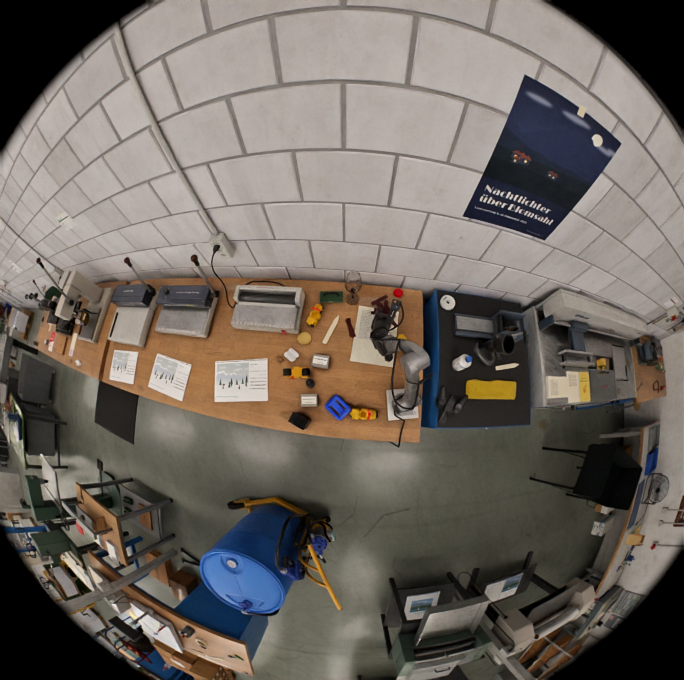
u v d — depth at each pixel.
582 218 0.567
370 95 0.396
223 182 0.687
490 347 1.008
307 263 1.200
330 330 1.207
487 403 1.047
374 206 0.806
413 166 0.608
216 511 1.594
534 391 1.137
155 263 1.192
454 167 0.581
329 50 0.268
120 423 1.775
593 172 0.364
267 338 1.198
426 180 0.651
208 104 0.379
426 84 0.338
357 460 1.785
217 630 0.603
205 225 0.916
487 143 0.461
